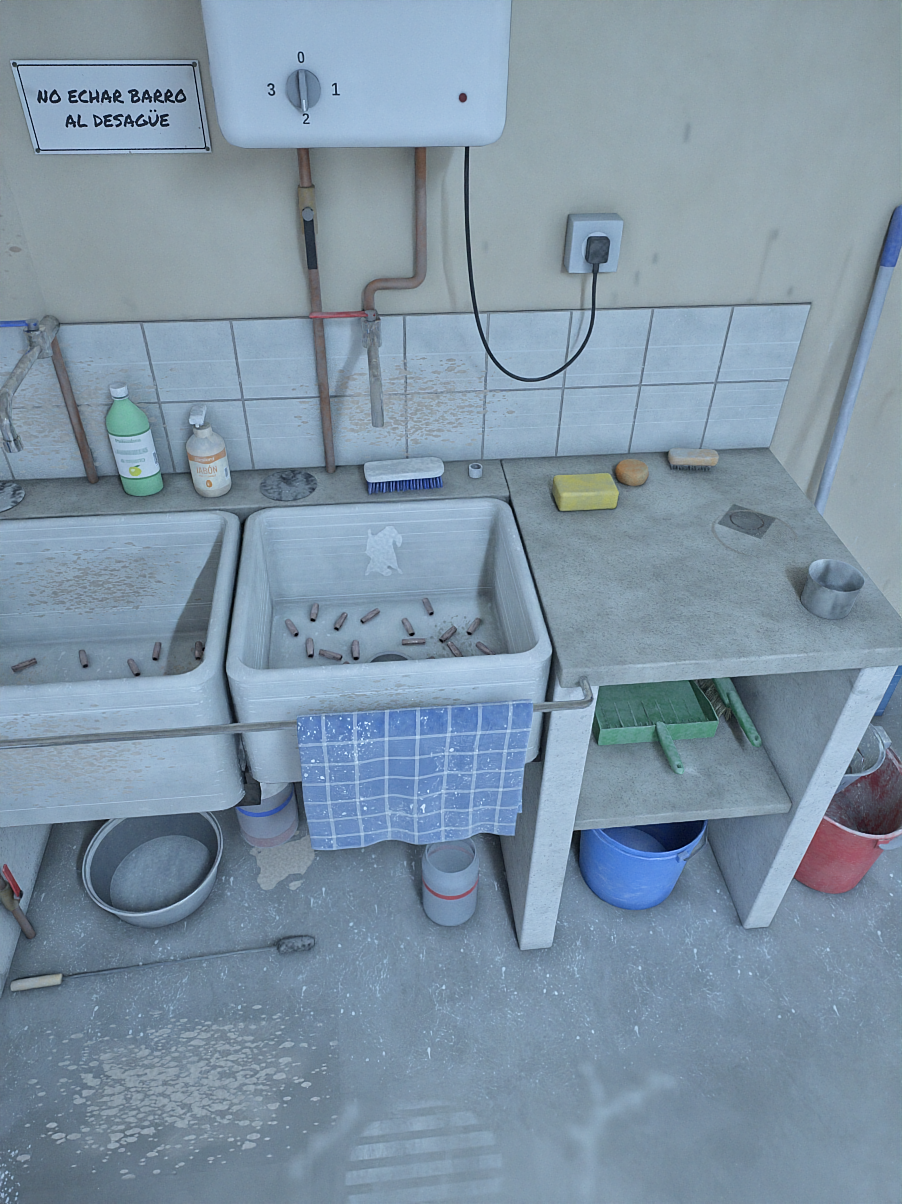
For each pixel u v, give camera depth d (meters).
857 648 1.283
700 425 1.693
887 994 1.766
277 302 1.457
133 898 1.907
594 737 1.730
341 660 1.564
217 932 1.852
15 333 1.436
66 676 1.607
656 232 1.448
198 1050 1.663
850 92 1.339
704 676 1.278
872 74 1.326
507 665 1.255
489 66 1.007
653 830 2.038
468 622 1.648
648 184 1.396
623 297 1.515
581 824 1.581
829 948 1.841
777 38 1.281
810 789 1.551
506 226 1.415
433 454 1.672
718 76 1.305
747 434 1.718
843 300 1.562
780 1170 1.519
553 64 1.272
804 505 1.582
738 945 1.844
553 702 1.207
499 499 1.605
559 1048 1.675
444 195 1.374
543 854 1.596
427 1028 1.701
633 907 1.893
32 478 1.614
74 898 1.909
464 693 1.283
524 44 1.252
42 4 1.163
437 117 1.035
